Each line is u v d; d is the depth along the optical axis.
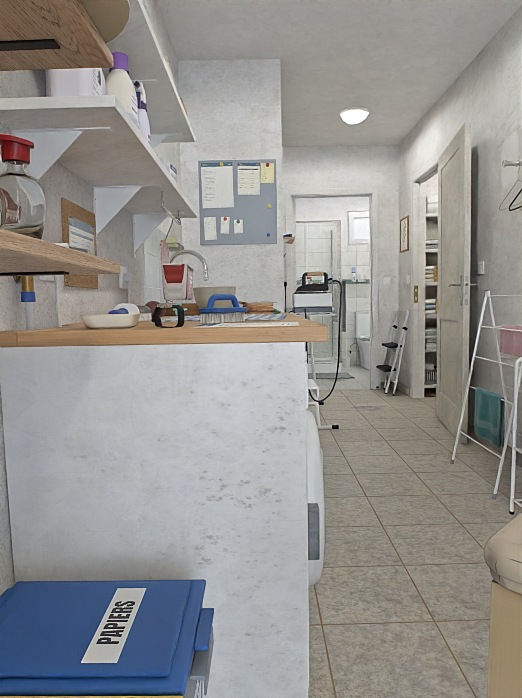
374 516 2.286
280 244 3.514
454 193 3.504
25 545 1.041
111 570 1.047
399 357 5.498
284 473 1.031
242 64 3.409
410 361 5.094
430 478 2.758
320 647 1.417
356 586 1.722
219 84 3.420
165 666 0.694
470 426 3.613
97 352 1.008
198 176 3.471
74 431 1.021
